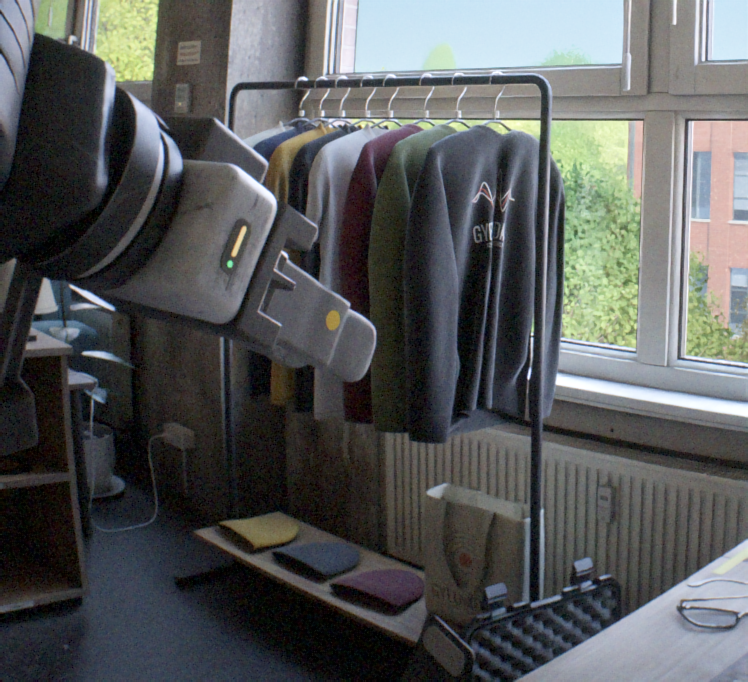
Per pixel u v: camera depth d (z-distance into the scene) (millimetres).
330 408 2233
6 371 275
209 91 3180
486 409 2252
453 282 2085
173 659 2035
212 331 327
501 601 1742
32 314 283
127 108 300
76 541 2204
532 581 2085
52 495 2283
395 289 2092
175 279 289
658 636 813
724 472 2272
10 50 241
